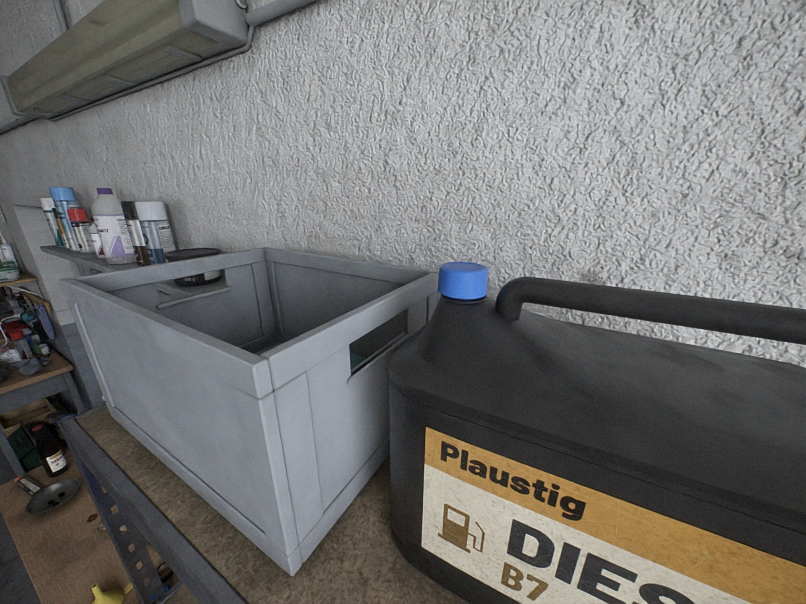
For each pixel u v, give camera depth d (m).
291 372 0.223
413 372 0.218
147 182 0.918
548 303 0.225
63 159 1.218
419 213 0.492
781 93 0.278
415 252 0.516
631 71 0.324
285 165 0.611
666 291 0.362
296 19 0.506
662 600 0.171
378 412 0.353
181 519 0.317
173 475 0.366
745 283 0.326
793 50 0.268
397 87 0.453
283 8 0.490
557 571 0.199
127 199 1.019
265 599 0.255
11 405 2.042
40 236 1.974
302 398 0.237
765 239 0.309
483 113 0.405
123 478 0.361
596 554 0.182
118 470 0.371
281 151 0.606
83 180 1.172
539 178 0.395
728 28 0.283
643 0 0.304
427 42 0.415
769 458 0.147
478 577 0.236
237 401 0.220
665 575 0.166
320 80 0.516
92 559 1.054
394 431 0.248
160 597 0.620
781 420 0.173
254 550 0.290
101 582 0.991
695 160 0.319
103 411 0.472
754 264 0.318
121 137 0.921
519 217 0.420
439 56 0.413
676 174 0.329
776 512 0.135
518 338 0.221
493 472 0.200
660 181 0.338
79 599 0.948
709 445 0.154
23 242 1.995
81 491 1.294
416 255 0.517
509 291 0.234
